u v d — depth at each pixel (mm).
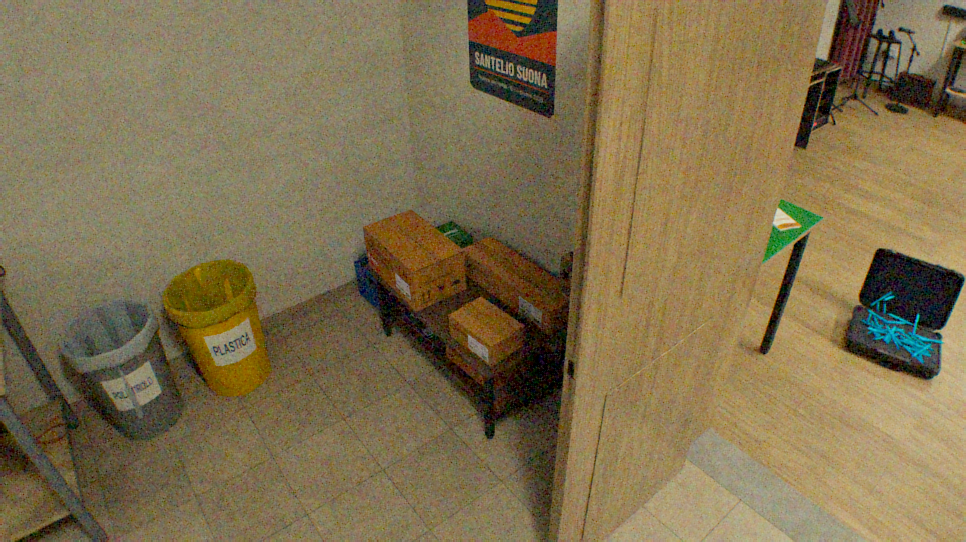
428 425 2420
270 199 2623
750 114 1255
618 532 1999
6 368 2143
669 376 1628
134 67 2012
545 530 2016
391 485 2180
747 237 1560
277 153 2546
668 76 998
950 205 3916
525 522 2044
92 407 2467
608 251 1131
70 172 2021
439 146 2773
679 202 1218
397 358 2753
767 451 2256
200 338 2316
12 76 1754
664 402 1699
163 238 2376
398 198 3092
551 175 2200
